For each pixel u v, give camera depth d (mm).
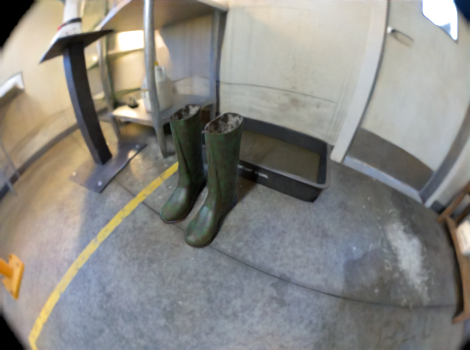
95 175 644
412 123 572
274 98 886
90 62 883
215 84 919
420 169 674
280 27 574
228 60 829
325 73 653
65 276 251
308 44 585
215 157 396
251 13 561
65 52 213
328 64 612
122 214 519
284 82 793
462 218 349
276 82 814
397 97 553
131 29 562
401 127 638
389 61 452
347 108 713
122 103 1582
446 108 328
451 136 379
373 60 461
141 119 683
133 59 1063
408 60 364
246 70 835
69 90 364
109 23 324
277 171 598
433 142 516
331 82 669
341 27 432
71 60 262
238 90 948
